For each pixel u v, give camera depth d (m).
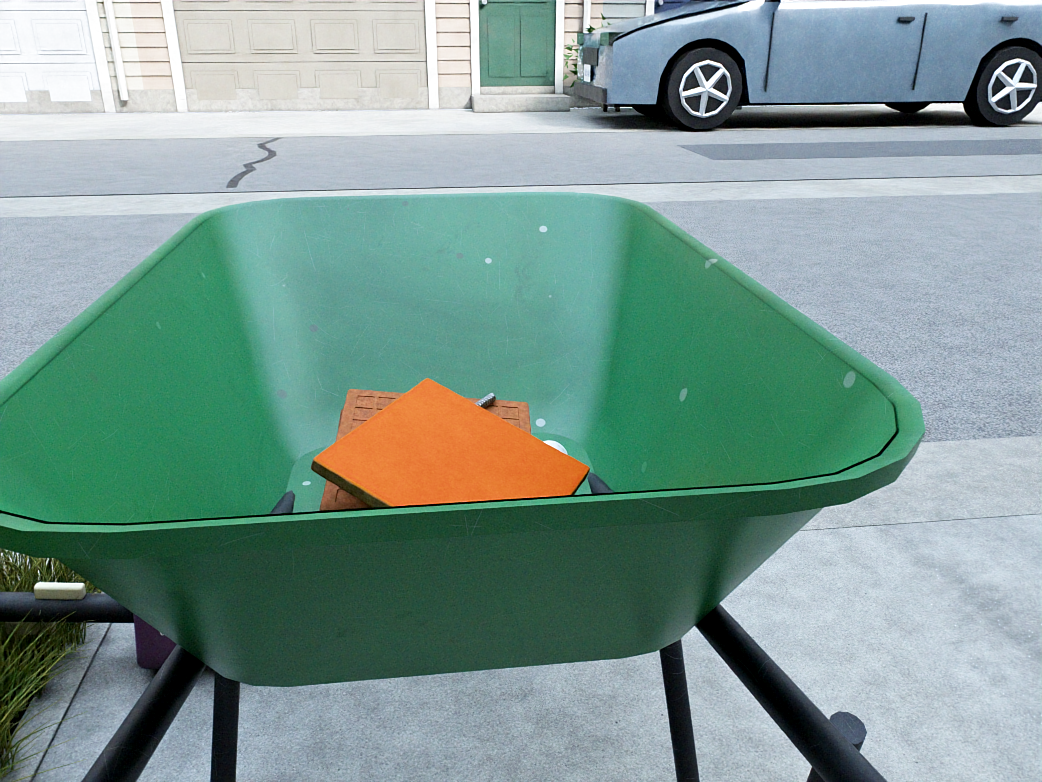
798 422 0.614
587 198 1.179
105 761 0.470
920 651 1.146
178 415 0.751
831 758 0.465
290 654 0.537
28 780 0.943
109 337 0.683
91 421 0.608
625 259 1.085
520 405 0.943
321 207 1.154
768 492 0.412
